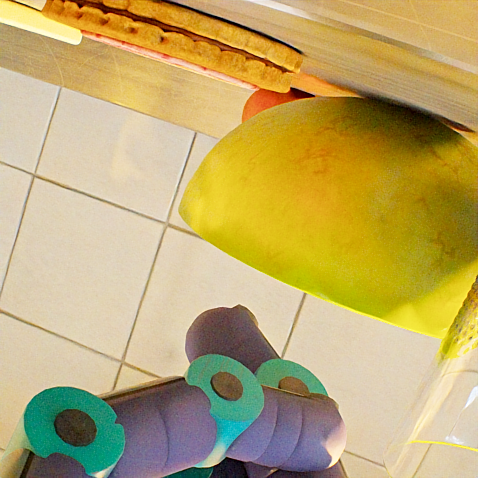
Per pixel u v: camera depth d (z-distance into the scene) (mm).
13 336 903
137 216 857
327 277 283
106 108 854
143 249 859
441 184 291
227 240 309
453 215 287
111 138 856
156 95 802
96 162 862
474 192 295
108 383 882
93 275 874
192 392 129
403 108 335
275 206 298
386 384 814
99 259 871
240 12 179
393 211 284
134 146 851
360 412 822
